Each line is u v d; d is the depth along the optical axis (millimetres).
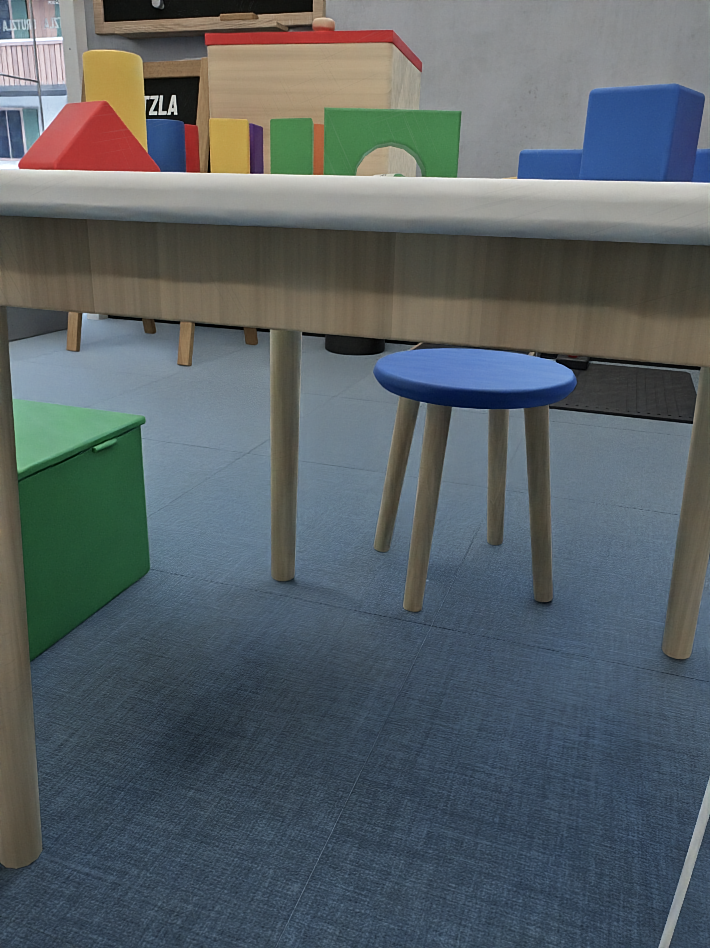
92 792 665
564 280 345
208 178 340
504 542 1169
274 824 637
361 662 860
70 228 421
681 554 843
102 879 582
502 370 954
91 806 650
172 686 810
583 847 622
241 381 2113
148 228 406
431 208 310
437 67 2397
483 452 1579
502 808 660
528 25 2280
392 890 579
